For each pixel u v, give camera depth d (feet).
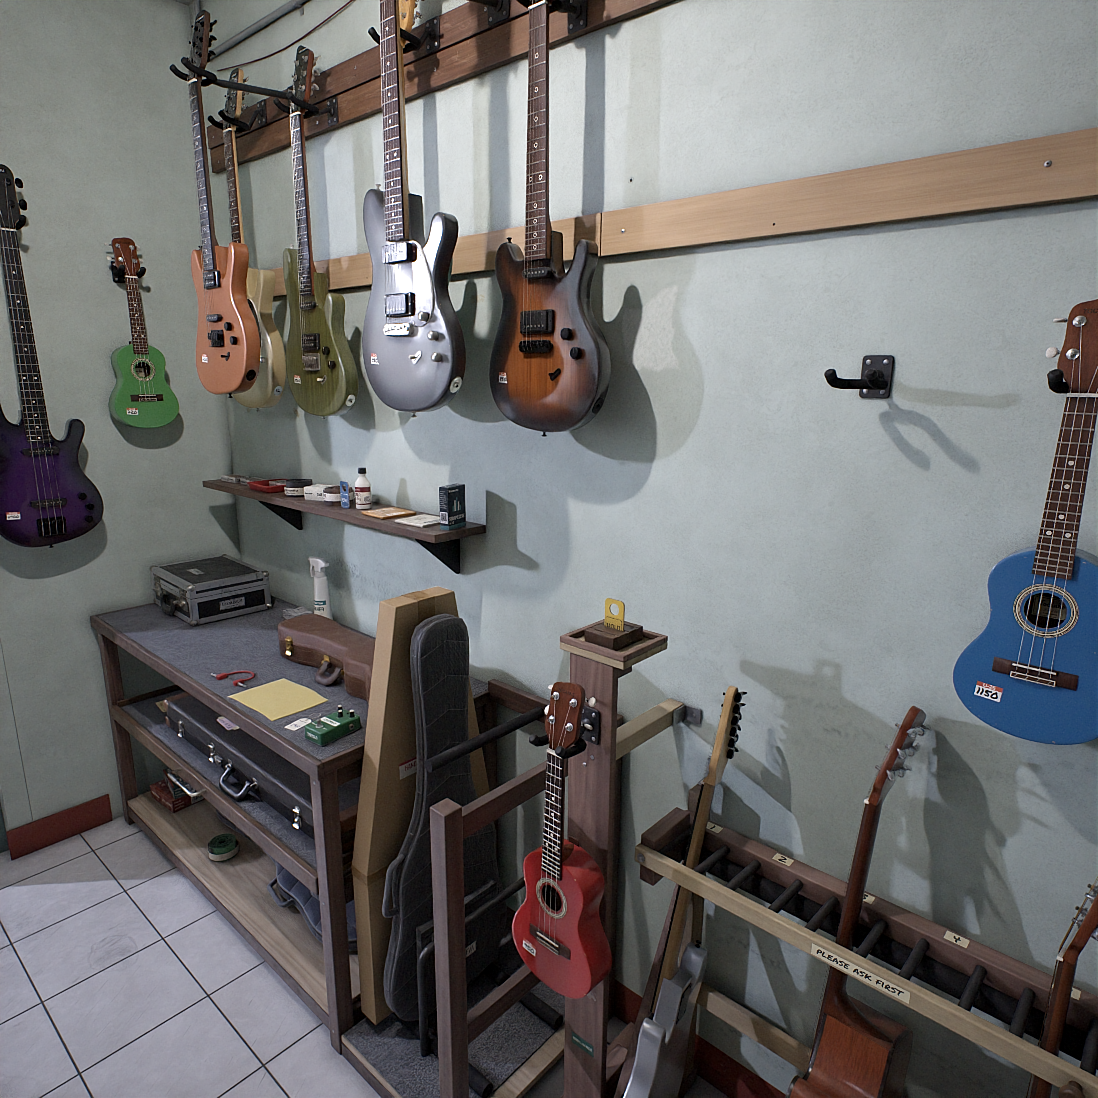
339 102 6.604
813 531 4.407
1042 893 3.905
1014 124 3.425
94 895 7.696
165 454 8.770
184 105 8.317
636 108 4.714
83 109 7.622
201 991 6.517
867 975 3.705
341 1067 5.818
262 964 6.820
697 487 4.889
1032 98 3.364
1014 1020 3.459
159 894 7.719
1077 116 3.270
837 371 4.154
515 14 5.143
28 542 7.503
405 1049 5.747
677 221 4.585
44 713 8.256
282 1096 5.581
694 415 4.812
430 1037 5.734
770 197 4.174
